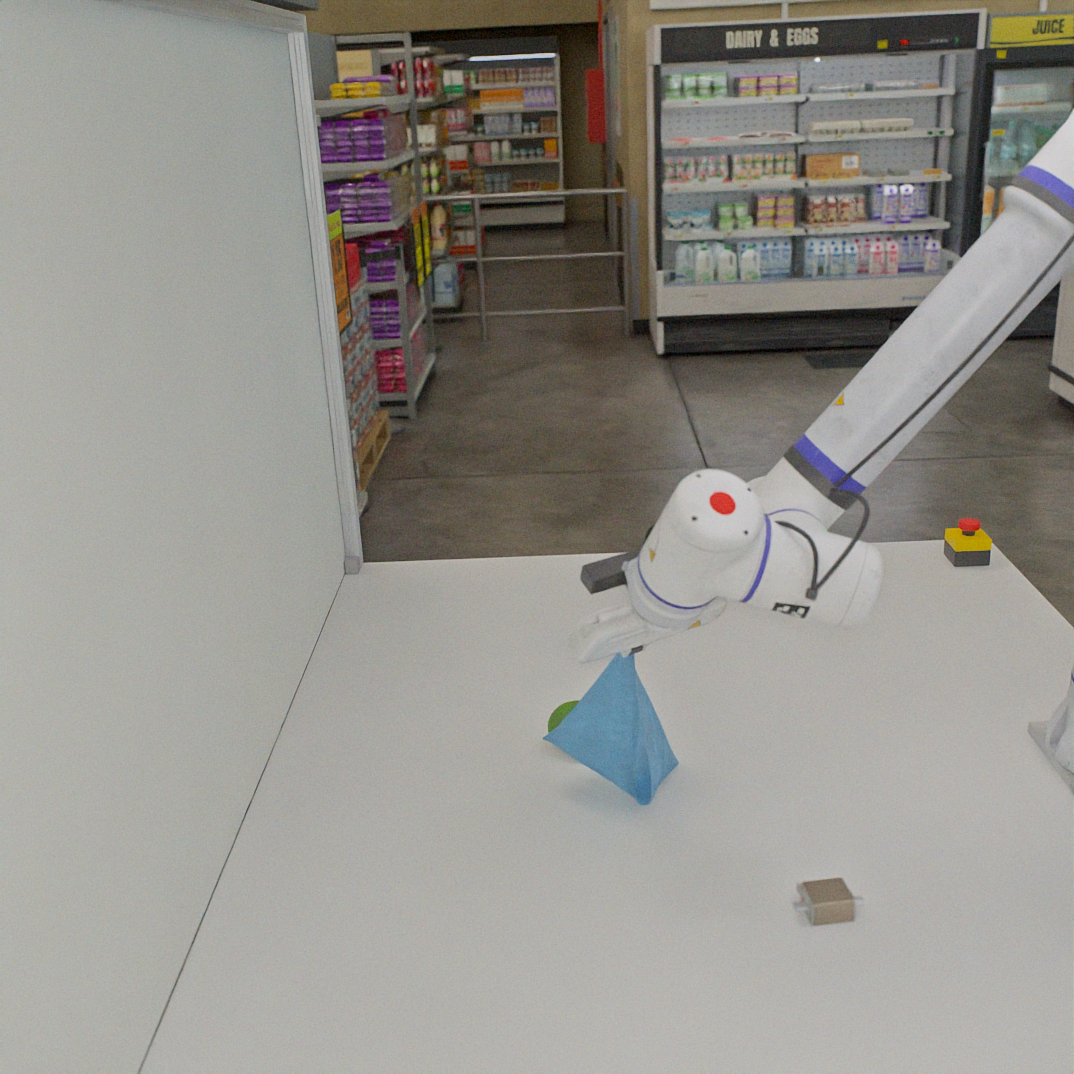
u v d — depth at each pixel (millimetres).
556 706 1851
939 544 2399
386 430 6214
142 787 1235
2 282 968
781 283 7555
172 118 1420
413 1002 1267
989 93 7215
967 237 7473
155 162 1353
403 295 6385
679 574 1290
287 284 1990
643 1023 1224
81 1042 1061
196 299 1486
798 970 1286
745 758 1686
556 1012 1244
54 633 1039
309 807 1621
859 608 1296
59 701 1044
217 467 1547
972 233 7507
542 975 1296
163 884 1285
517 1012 1246
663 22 7776
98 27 1197
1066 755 1585
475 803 1611
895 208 7628
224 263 1617
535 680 1934
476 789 1643
